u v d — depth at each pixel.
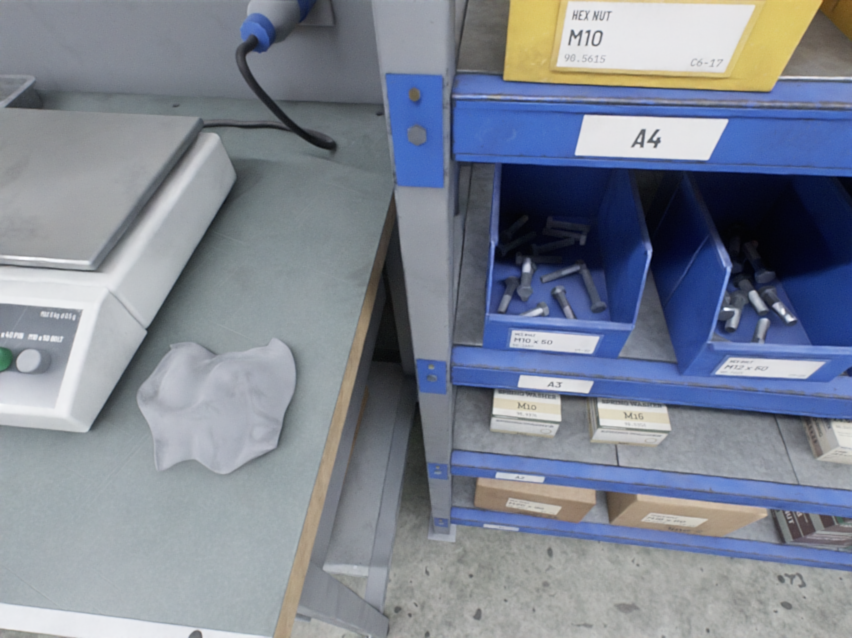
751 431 0.793
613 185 0.568
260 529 0.338
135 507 0.350
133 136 0.482
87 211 0.411
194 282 0.486
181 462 0.370
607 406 0.751
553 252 0.603
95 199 0.421
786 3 0.227
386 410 1.187
